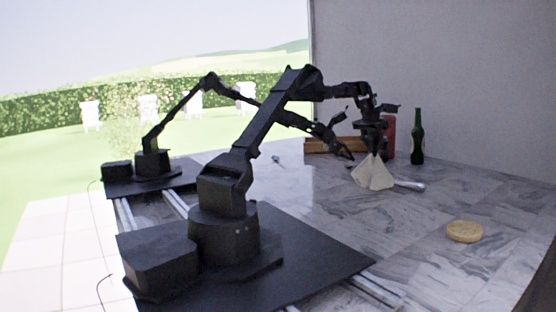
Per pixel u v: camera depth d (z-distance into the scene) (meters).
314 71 0.683
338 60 1.722
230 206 0.523
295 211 0.847
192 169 1.158
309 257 0.551
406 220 0.747
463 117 1.162
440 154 1.282
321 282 0.475
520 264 0.478
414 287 0.487
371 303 0.462
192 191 1.032
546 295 0.920
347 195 0.943
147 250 0.476
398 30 1.355
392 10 1.357
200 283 0.477
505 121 1.003
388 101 1.483
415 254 0.591
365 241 0.665
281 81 0.674
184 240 0.512
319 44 1.829
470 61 1.088
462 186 0.941
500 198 0.808
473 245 0.588
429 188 0.951
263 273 0.507
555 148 0.829
